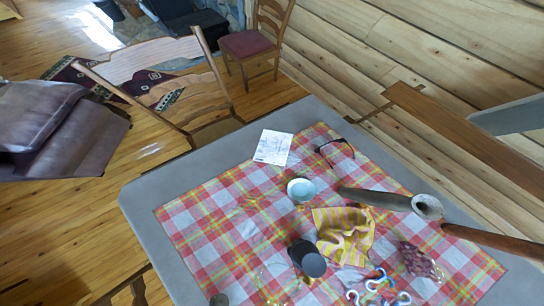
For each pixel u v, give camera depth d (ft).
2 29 6.735
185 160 2.034
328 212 1.801
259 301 1.517
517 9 1.715
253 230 1.746
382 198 1.209
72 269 3.579
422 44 2.460
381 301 1.520
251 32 4.169
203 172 1.993
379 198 1.234
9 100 2.682
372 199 1.305
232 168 2.010
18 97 2.699
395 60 2.937
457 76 2.403
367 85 3.639
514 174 1.949
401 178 1.971
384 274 1.581
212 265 1.624
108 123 4.103
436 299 1.527
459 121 2.014
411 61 2.711
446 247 1.691
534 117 1.941
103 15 7.122
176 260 1.640
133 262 3.631
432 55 2.454
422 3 2.162
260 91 5.519
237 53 3.912
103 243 3.771
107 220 3.960
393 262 1.639
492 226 2.549
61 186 4.271
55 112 2.880
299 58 4.694
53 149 2.958
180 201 1.858
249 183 1.940
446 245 1.698
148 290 3.440
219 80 2.327
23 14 7.132
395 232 1.743
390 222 1.781
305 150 2.107
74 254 3.686
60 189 4.241
